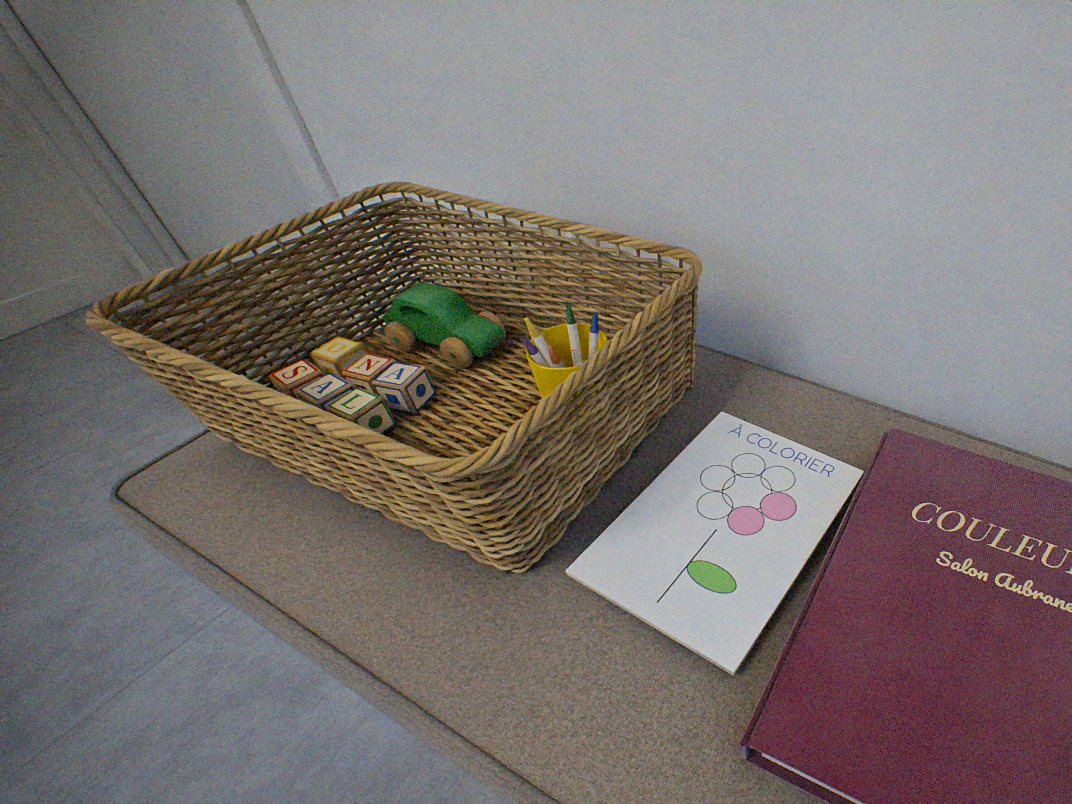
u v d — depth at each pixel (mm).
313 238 593
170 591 941
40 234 1415
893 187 515
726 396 610
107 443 1172
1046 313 519
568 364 585
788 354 688
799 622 403
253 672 851
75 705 815
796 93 505
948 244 522
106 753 773
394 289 676
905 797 323
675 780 359
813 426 578
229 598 466
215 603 927
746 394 612
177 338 515
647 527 481
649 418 540
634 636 424
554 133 652
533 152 683
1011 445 620
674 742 373
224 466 537
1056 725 351
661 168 614
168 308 504
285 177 1111
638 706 389
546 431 400
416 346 638
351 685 419
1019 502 472
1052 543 444
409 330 624
